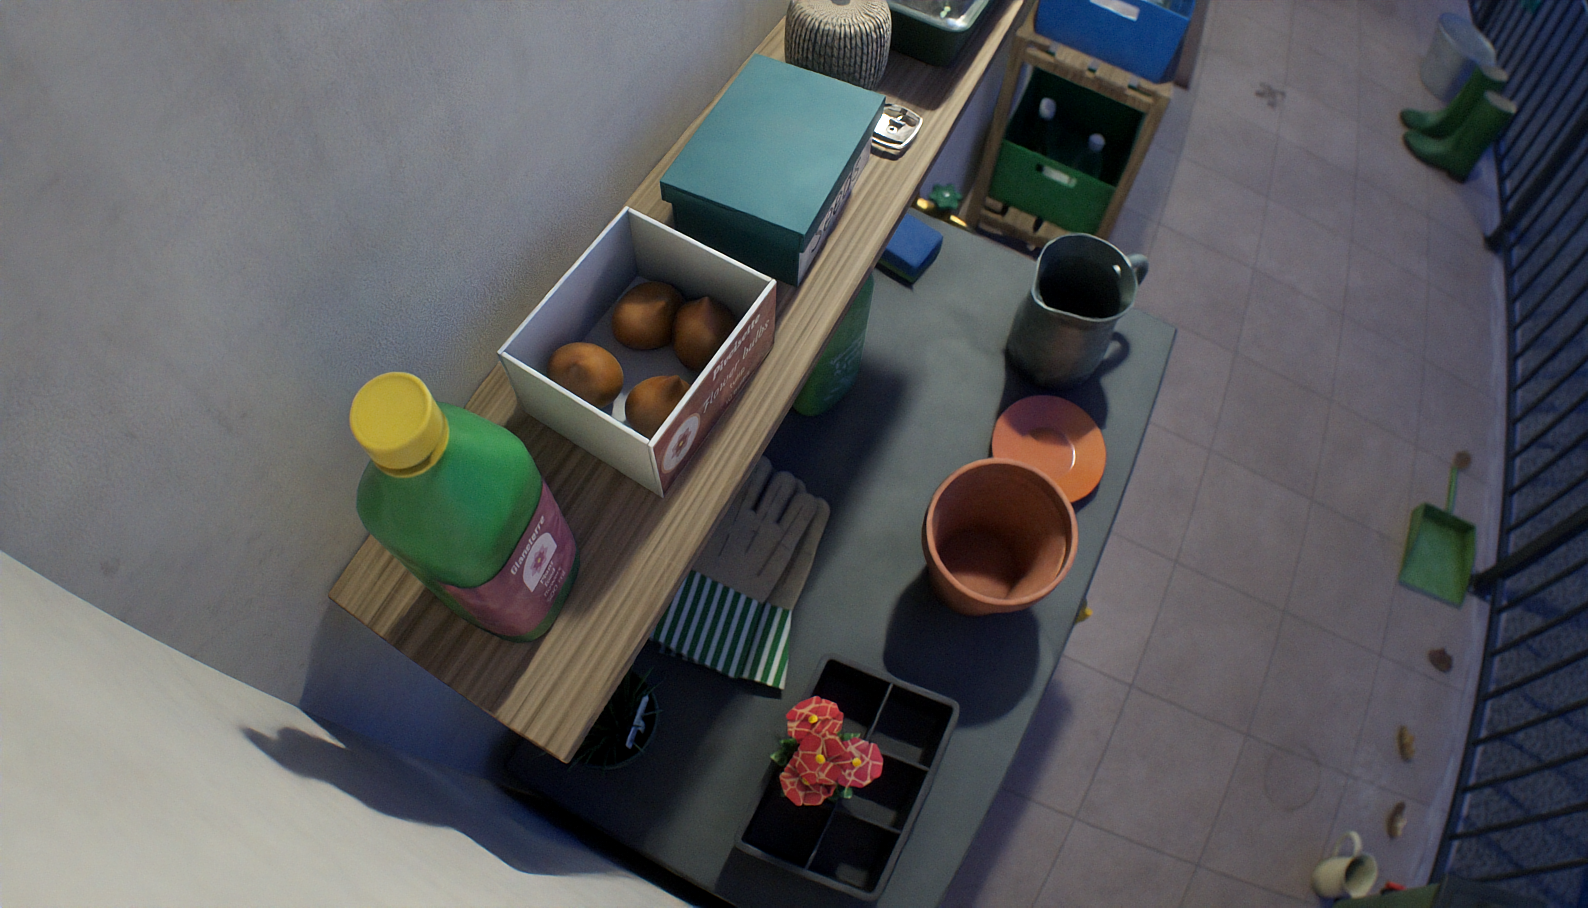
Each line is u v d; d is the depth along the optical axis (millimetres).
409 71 367
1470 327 2132
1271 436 1965
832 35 603
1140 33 1620
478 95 419
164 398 306
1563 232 2356
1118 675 1681
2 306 220
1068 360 959
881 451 980
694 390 458
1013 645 862
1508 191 2445
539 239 532
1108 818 1520
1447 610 1689
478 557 345
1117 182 2060
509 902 335
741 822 723
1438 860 1283
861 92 580
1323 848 1427
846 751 671
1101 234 2028
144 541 317
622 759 734
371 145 366
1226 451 1947
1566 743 1447
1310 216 2341
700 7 585
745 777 795
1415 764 1497
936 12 664
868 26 604
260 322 345
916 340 1055
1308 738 1568
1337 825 1451
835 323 559
